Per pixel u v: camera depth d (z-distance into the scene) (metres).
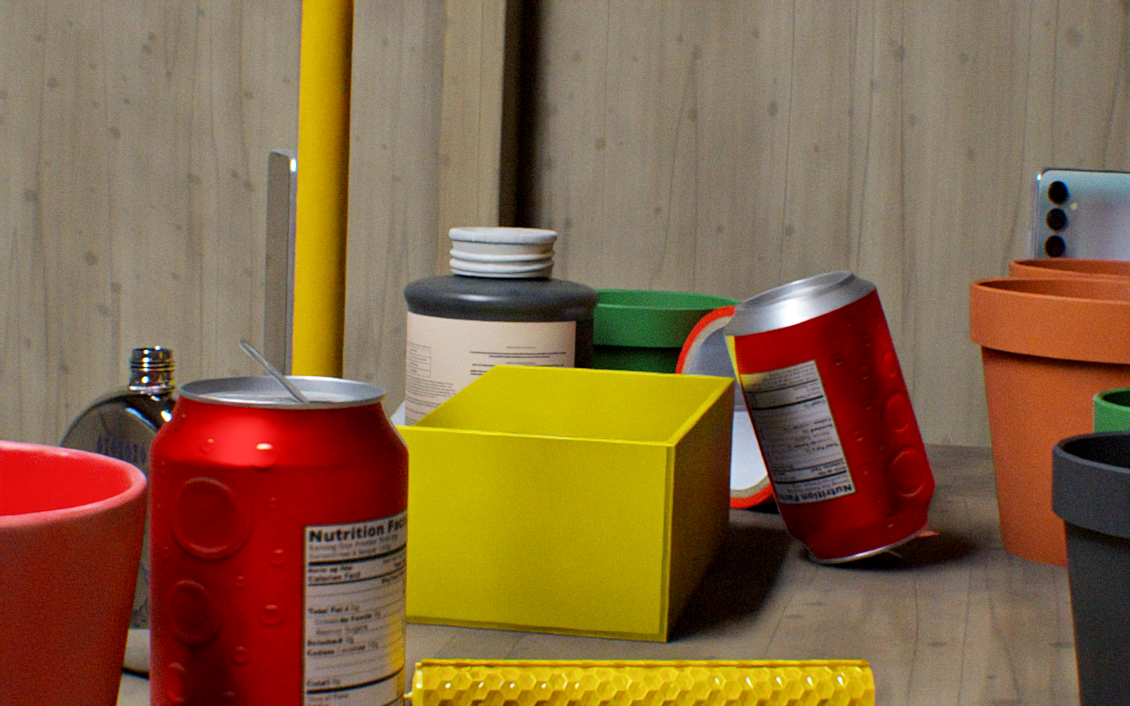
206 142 1.377
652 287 1.336
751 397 0.888
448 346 0.976
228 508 0.523
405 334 1.366
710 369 1.056
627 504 0.754
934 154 1.297
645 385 0.948
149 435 0.665
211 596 0.526
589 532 0.757
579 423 0.955
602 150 1.333
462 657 0.727
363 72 1.354
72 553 0.455
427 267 1.359
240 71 1.368
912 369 1.313
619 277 1.339
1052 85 1.281
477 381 0.961
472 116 1.290
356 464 0.529
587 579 0.759
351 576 0.531
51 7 1.387
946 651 0.756
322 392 0.576
